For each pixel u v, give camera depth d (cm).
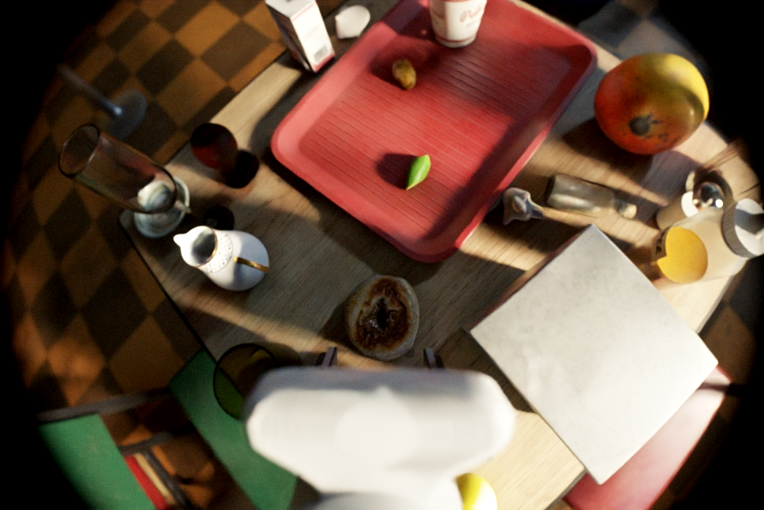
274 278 43.2
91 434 50.3
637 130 33.2
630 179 39.2
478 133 43.1
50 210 151.5
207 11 164.3
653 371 19.7
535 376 20.8
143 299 130.7
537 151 41.7
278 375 11.6
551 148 41.5
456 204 41.4
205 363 71.8
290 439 10.4
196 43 159.2
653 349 20.0
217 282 37.2
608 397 19.9
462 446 10.4
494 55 45.4
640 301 20.8
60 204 150.9
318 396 10.5
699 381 19.0
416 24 48.5
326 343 40.4
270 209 45.4
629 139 34.7
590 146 40.8
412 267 40.8
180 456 114.5
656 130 32.1
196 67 154.8
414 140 44.2
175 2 172.1
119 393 123.5
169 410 118.9
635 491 54.1
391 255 41.5
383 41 48.3
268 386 10.9
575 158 40.8
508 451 34.9
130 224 48.7
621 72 32.9
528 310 21.8
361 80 47.6
